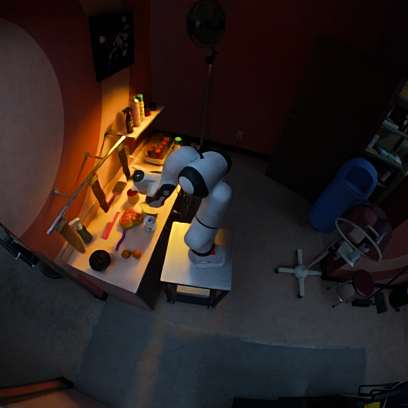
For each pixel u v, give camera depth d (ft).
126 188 4.681
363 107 5.193
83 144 3.218
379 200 8.443
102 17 2.231
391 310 5.695
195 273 3.708
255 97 8.096
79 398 3.063
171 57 7.432
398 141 7.199
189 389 4.079
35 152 2.196
